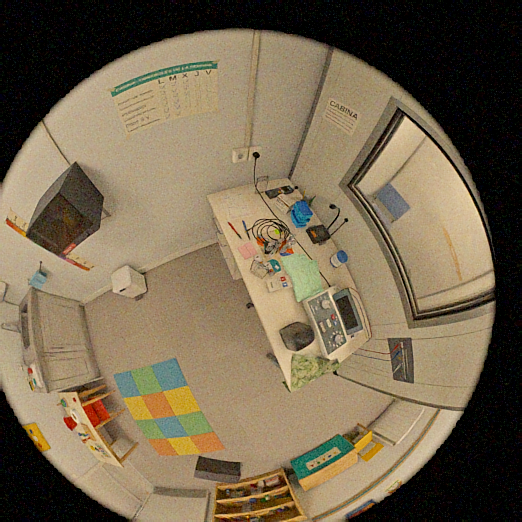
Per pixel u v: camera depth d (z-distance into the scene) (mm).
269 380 1329
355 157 424
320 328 680
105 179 486
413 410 650
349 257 782
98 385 1183
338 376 1332
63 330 902
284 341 692
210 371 1335
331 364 686
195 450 1077
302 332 574
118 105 177
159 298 1476
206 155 664
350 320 657
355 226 649
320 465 752
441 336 241
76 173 304
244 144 660
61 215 307
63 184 240
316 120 449
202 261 1578
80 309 1321
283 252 812
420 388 310
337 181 612
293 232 852
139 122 319
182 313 1452
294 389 653
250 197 903
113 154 394
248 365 1361
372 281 661
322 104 333
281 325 732
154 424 1136
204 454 1070
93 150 301
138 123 322
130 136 363
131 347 1344
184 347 1378
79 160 288
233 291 1517
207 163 721
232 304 1488
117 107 184
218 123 488
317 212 890
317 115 417
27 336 484
